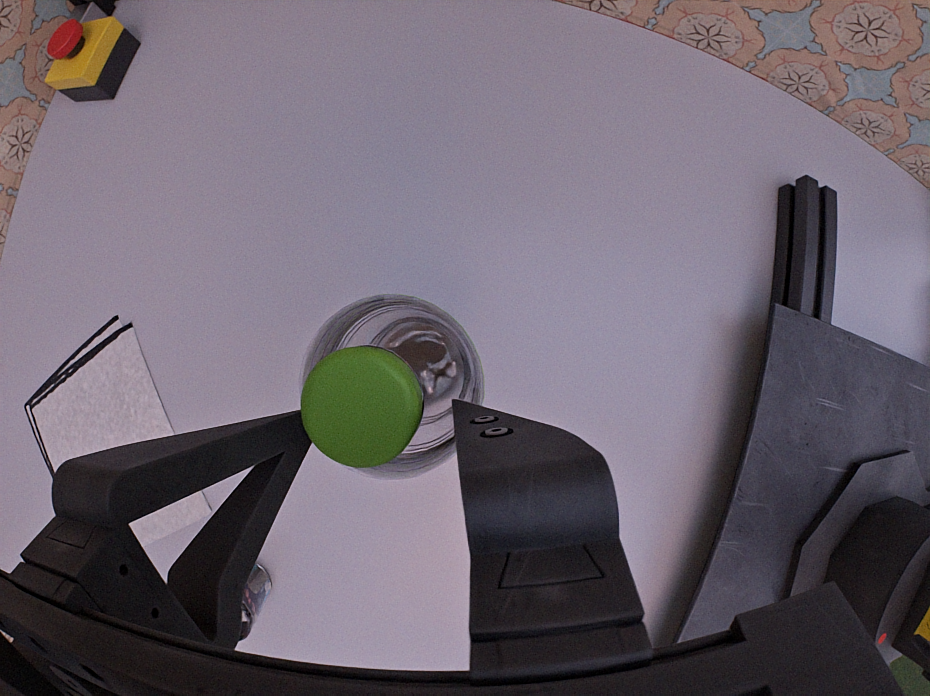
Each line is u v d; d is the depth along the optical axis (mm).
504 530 51
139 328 300
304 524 301
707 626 259
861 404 262
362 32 304
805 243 269
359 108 304
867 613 195
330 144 303
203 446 83
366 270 303
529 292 305
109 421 294
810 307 268
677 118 308
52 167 298
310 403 99
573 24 307
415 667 302
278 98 302
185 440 86
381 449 99
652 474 306
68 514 56
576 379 305
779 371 261
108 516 55
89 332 298
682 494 306
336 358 99
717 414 307
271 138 302
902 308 312
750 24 252
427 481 303
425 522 303
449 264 304
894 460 254
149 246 300
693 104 308
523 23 306
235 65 302
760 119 309
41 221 298
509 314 304
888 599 181
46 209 298
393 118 304
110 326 296
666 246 307
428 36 305
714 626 259
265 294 302
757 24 249
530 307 305
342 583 301
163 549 299
